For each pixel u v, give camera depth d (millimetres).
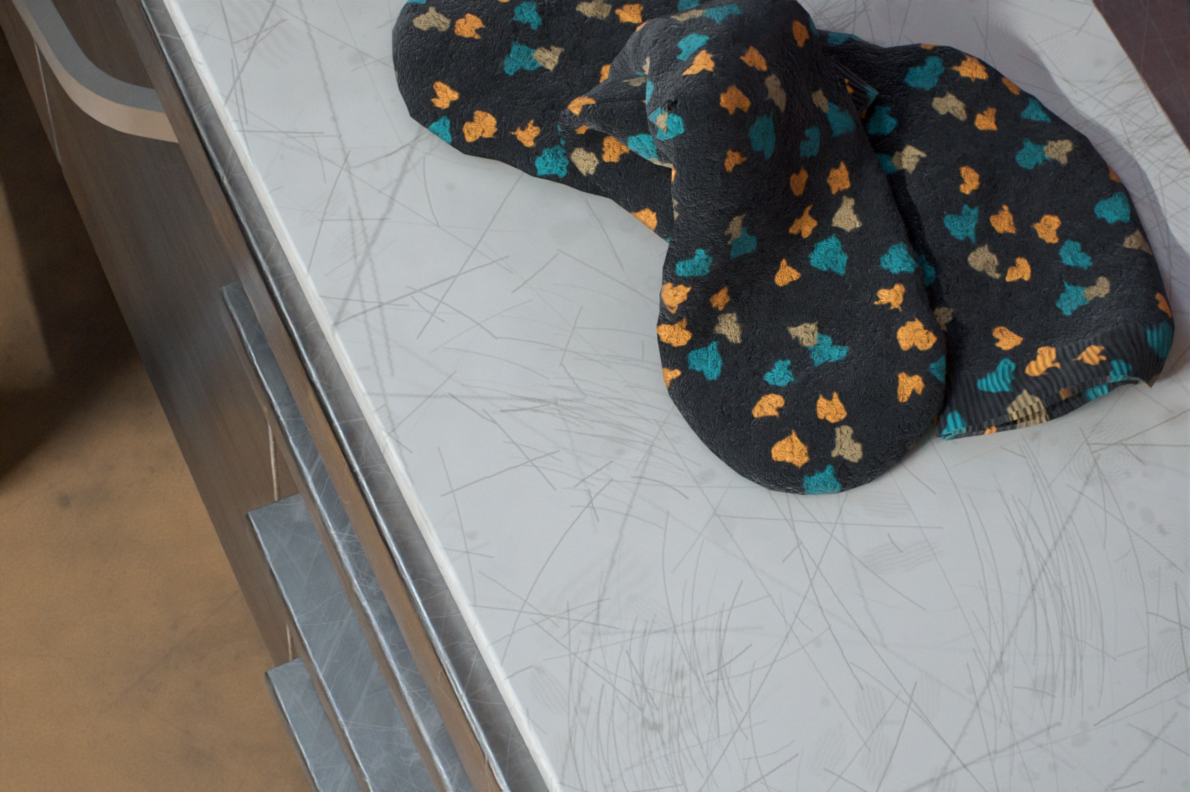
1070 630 829
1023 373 852
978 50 914
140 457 1769
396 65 885
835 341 852
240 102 883
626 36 895
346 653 1120
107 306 1812
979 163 881
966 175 878
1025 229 877
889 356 846
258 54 891
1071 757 812
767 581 828
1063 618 830
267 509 1143
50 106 1589
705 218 826
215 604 1731
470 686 822
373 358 849
